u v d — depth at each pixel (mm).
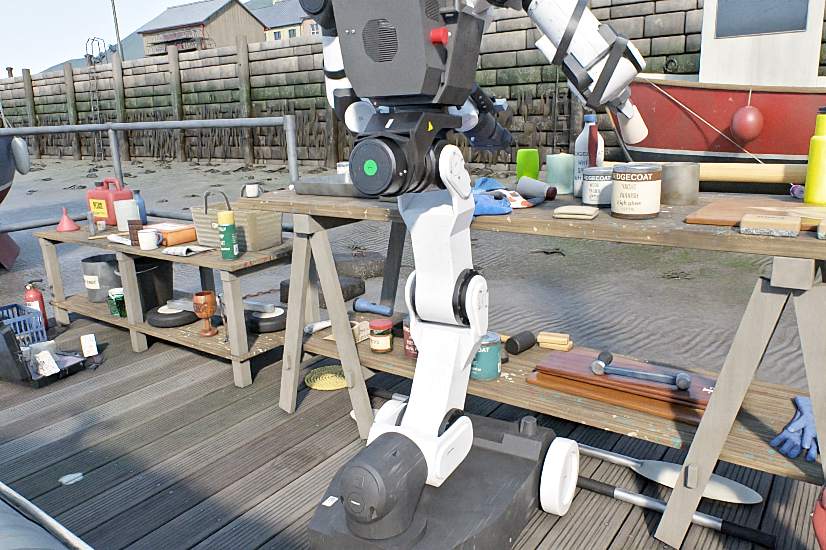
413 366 2026
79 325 3443
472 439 1572
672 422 1609
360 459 1339
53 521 841
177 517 1749
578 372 1826
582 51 1157
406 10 1178
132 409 2424
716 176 1735
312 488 1859
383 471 1317
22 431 2279
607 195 1639
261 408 2381
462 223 1489
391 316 2526
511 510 1489
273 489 1861
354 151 1257
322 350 2202
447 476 1485
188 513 1765
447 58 1265
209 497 1845
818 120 1497
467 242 1547
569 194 1923
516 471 1601
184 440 2168
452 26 1248
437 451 1425
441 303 1521
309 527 1417
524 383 1869
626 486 1806
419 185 1339
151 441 2173
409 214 1491
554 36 1187
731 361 1361
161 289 3180
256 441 2140
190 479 1931
